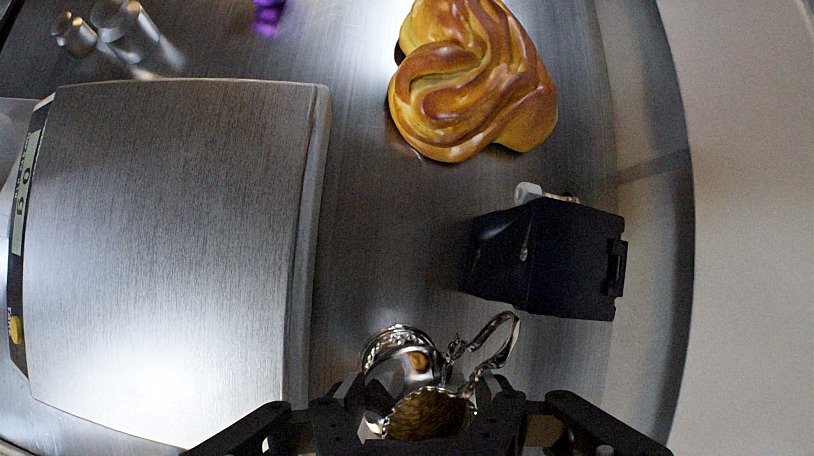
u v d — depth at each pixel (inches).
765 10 3.39
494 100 8.07
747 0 3.74
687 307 7.57
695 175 5.98
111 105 5.27
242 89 5.92
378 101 9.22
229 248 5.72
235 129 5.86
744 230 4.65
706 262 5.58
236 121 5.87
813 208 3.09
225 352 5.56
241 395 5.55
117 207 5.25
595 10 11.47
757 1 3.51
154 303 5.32
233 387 5.54
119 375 5.00
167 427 5.14
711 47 5.07
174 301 5.42
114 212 5.22
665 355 8.05
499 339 9.49
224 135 5.81
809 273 3.12
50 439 6.06
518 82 8.09
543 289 5.85
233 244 5.74
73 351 4.75
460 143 8.59
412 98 8.09
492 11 8.11
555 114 9.12
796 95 3.21
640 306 9.45
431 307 9.14
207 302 5.56
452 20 7.75
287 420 4.18
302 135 6.12
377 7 9.42
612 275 6.16
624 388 9.44
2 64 6.12
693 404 5.18
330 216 8.76
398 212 9.13
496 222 7.80
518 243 6.55
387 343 8.50
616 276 6.04
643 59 9.42
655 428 7.67
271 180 5.96
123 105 5.34
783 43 3.22
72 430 6.40
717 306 5.14
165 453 7.20
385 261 8.97
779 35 3.26
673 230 8.40
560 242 5.95
